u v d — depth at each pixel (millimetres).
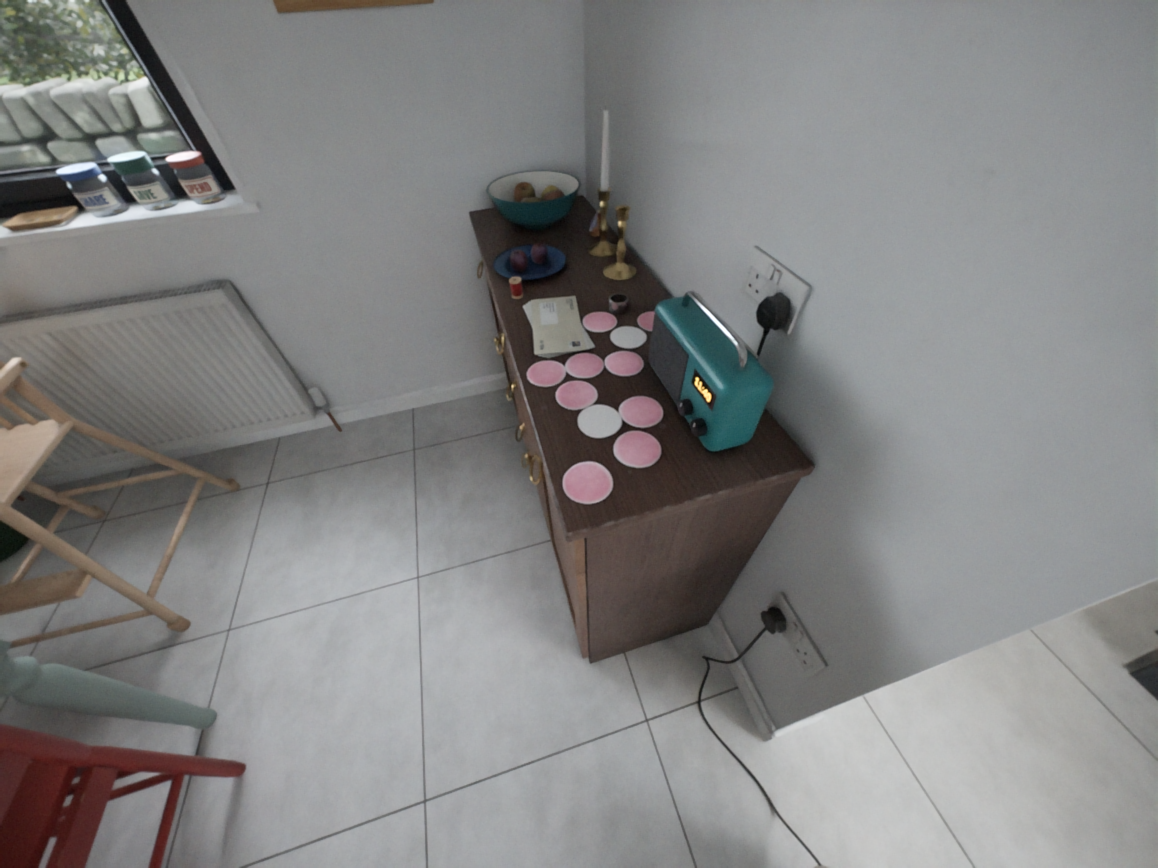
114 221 1201
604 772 1065
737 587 1070
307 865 972
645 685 1191
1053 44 325
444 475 1722
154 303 1309
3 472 1071
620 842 978
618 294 987
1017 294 382
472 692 1195
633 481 656
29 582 1134
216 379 1540
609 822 1002
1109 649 1209
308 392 1719
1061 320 357
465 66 1192
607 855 965
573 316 964
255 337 1474
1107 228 320
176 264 1338
